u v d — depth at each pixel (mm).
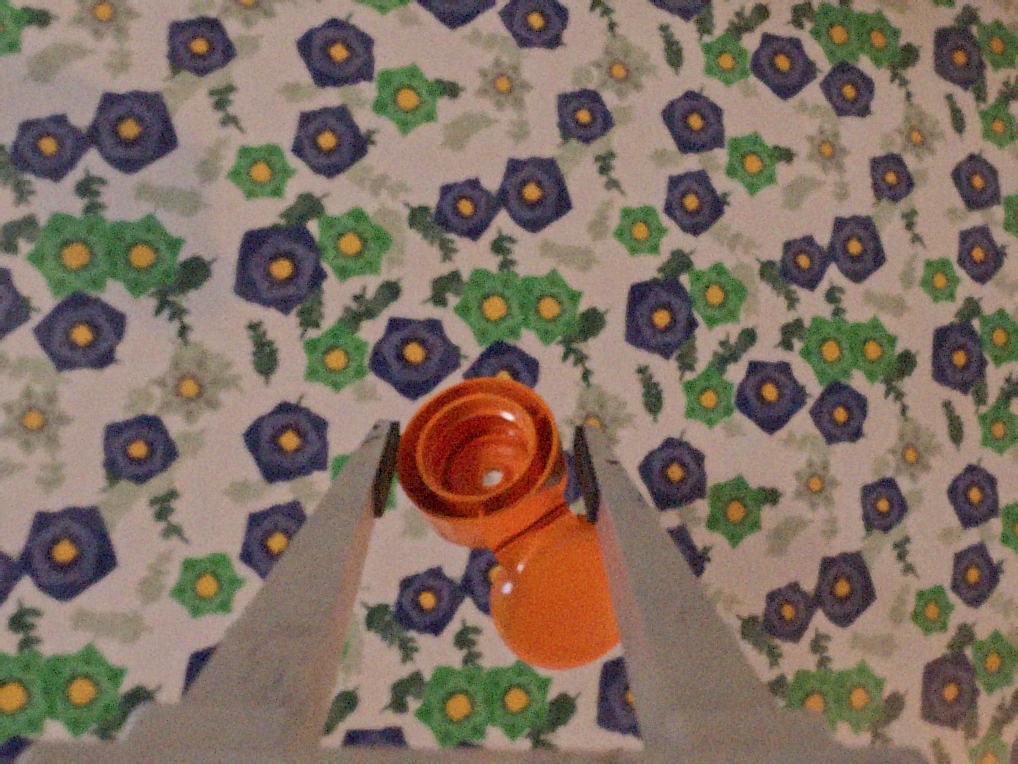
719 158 268
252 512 219
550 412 161
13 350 208
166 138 224
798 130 277
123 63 223
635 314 254
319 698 98
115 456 212
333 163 235
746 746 82
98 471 211
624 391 250
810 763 64
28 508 205
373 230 236
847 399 271
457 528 151
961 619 274
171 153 224
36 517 206
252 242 227
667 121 264
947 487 277
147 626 210
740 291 264
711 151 267
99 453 211
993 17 306
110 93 221
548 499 156
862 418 271
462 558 233
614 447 248
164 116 224
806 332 269
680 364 256
